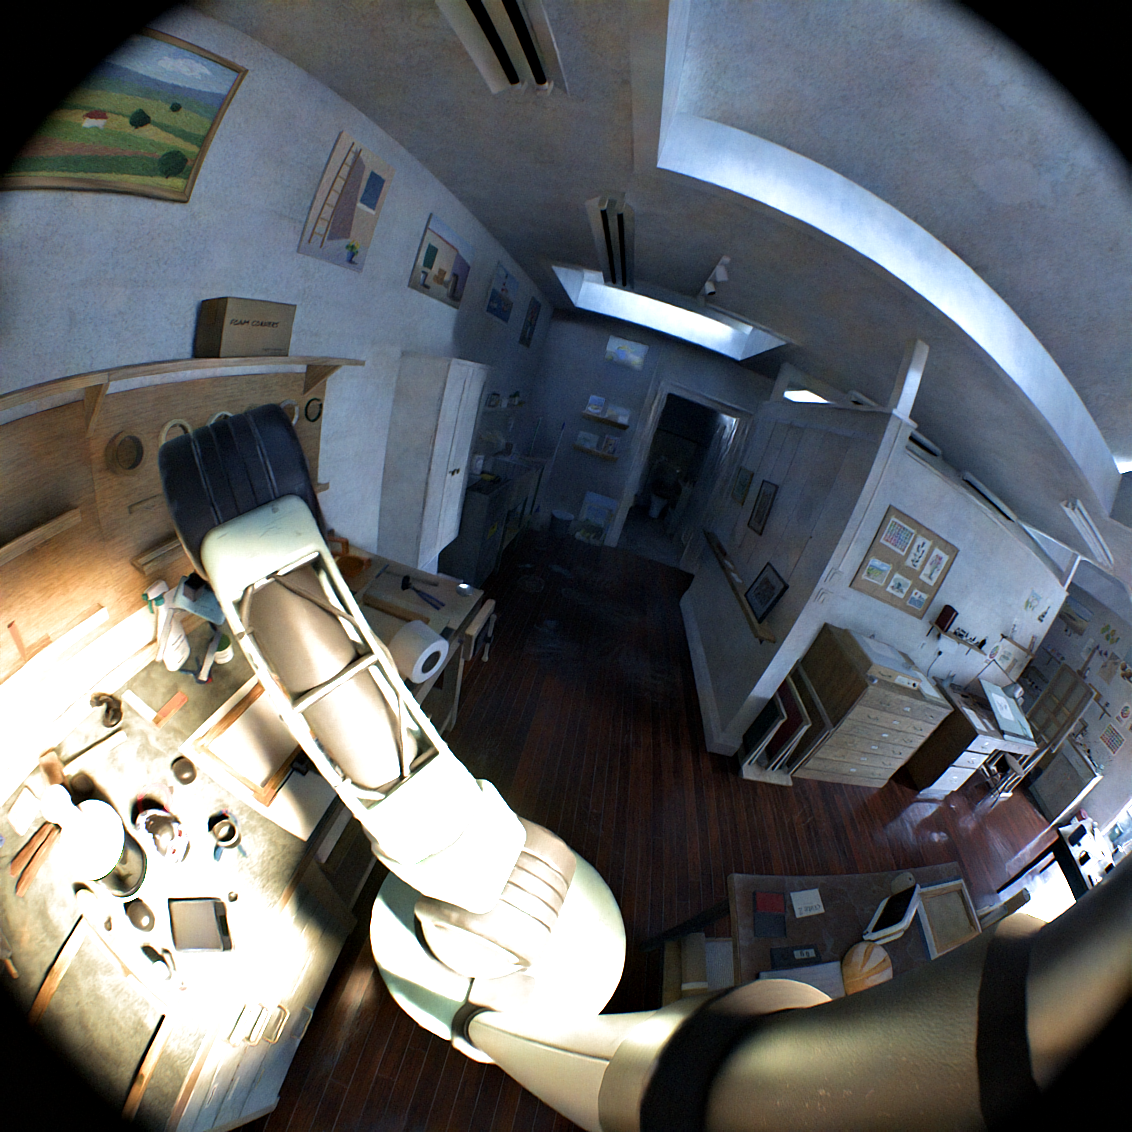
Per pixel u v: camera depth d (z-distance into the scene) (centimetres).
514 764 186.7
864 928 65.1
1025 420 97.7
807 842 171.9
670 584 445.4
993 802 204.9
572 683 255.0
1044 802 186.8
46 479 29.3
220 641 83.6
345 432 148.6
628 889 138.3
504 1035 12.0
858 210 71.8
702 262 154.6
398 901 36.1
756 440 311.8
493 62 35.1
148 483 61.4
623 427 432.7
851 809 197.6
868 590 232.2
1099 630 194.0
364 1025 60.3
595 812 172.8
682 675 295.1
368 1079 41.7
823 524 179.9
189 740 60.4
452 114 62.3
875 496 148.5
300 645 20.7
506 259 219.7
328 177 64.2
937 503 196.0
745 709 212.3
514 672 248.8
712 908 88.3
